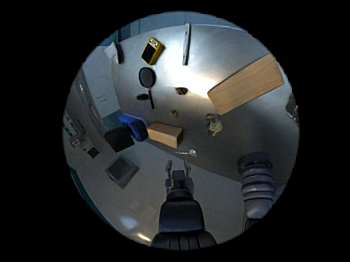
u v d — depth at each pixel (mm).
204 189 1547
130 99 516
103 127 1454
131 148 2133
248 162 342
